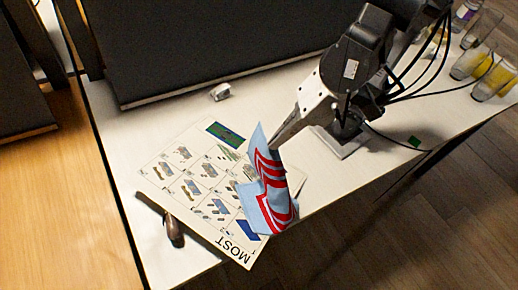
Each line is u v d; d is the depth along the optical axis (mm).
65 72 856
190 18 807
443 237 1558
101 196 672
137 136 774
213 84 917
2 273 563
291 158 805
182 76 858
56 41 922
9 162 685
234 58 917
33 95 699
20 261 578
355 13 1084
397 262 1447
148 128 793
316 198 749
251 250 604
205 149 756
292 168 785
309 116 440
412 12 330
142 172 665
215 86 913
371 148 865
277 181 582
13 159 691
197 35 834
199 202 649
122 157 734
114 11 714
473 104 1043
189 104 859
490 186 1792
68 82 820
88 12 689
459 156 1891
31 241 600
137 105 817
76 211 646
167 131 796
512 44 2764
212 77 905
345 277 1371
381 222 1554
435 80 1089
